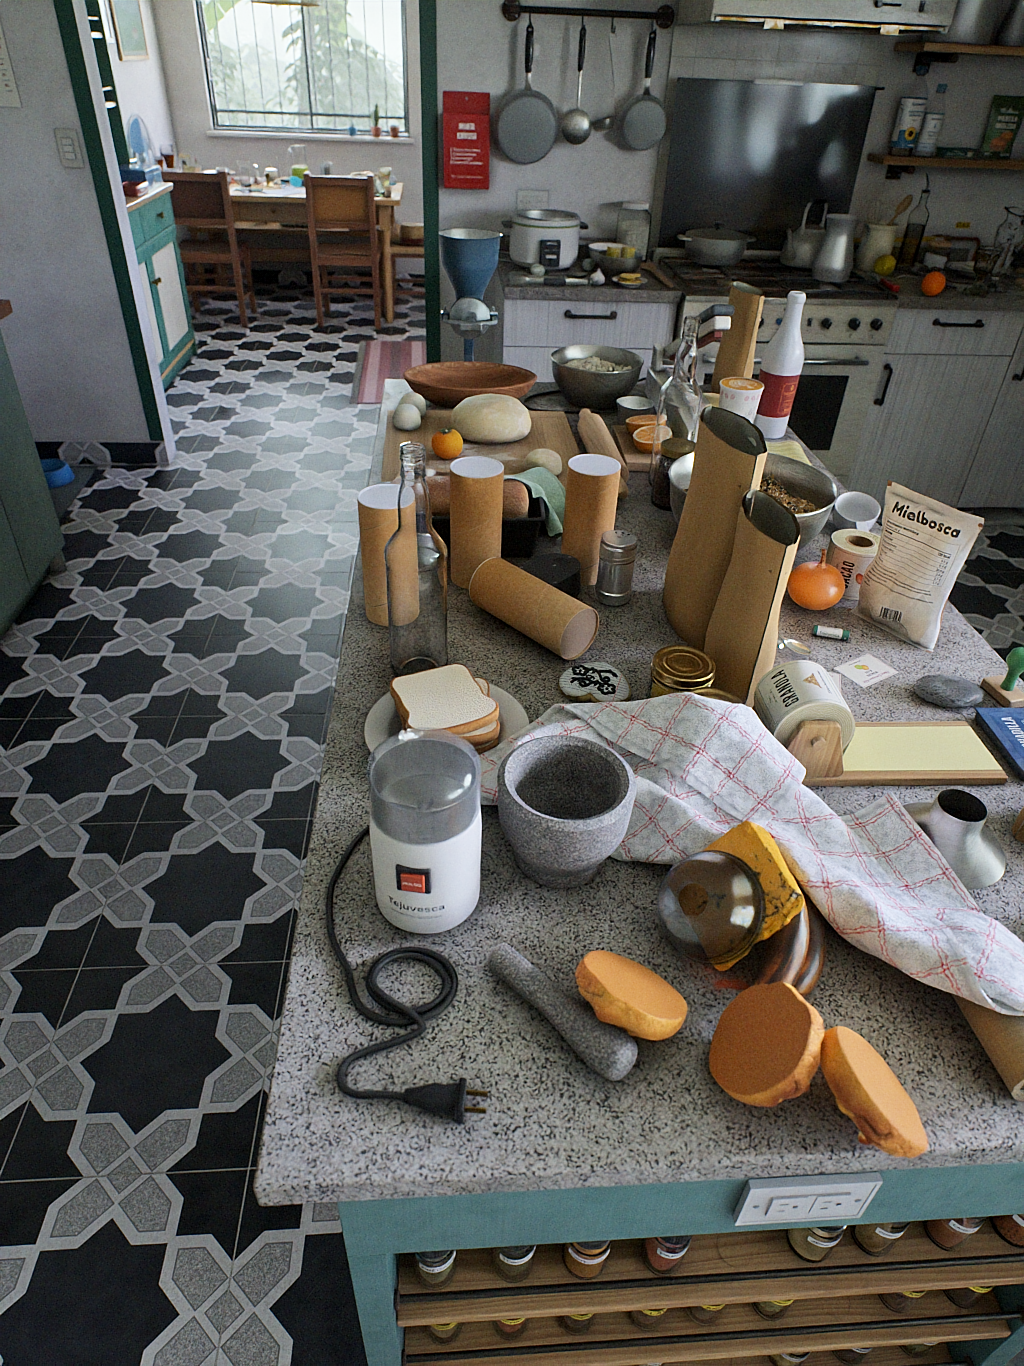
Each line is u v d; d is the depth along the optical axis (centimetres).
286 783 220.5
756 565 93.1
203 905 188.6
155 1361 123.5
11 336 345.4
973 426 333.0
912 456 338.7
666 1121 64.4
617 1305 89.8
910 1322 100.8
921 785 95.6
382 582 113.5
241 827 207.6
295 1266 133.7
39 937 180.4
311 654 267.3
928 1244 95.5
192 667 259.5
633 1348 101.6
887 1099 61.0
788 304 168.7
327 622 282.4
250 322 576.9
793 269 329.4
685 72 308.0
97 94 305.1
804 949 71.4
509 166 322.2
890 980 75.0
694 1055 68.7
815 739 90.3
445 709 93.4
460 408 168.0
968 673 113.8
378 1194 61.3
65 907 186.8
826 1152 63.0
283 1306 129.4
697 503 110.5
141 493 356.2
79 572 302.4
